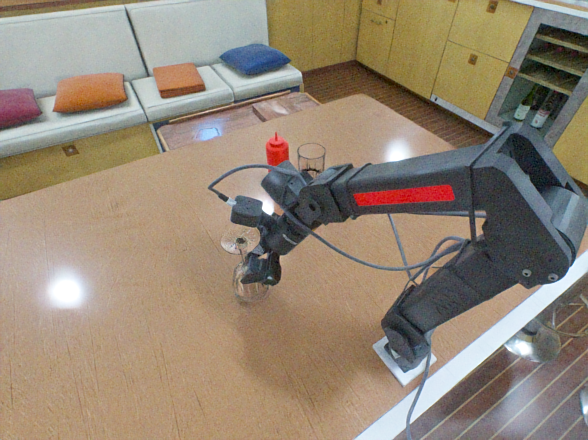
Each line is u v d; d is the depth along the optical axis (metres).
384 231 0.785
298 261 0.721
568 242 0.254
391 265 0.714
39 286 0.674
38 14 1.929
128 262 0.717
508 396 1.267
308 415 0.511
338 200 0.415
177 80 2.116
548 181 0.302
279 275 0.527
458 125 2.705
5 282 0.680
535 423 1.204
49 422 0.504
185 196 0.870
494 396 1.267
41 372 0.555
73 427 0.499
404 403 0.526
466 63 2.454
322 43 3.225
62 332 0.605
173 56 2.351
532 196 0.250
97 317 0.626
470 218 0.283
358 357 0.574
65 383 0.543
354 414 0.512
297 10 2.897
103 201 0.855
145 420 0.506
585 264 0.722
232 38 2.480
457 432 1.183
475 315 0.632
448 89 2.669
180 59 2.388
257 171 0.948
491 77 2.331
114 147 2.075
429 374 0.555
